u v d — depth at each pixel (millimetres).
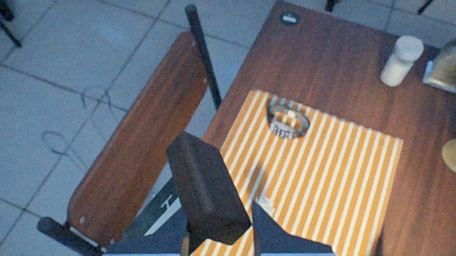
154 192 1344
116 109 1558
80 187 517
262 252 185
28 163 1442
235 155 621
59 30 1757
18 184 1402
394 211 581
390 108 669
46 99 1578
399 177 608
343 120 654
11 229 1324
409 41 624
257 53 725
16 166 1436
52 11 1813
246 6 1838
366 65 713
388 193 592
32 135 1499
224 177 251
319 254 182
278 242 192
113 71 1649
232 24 1782
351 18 1806
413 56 613
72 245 525
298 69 708
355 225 568
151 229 274
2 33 1746
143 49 1708
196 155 246
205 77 769
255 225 211
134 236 288
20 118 1534
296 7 783
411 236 564
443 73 665
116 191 592
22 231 1321
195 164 236
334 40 741
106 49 1706
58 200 1375
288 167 612
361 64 714
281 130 618
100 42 1725
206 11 1820
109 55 1690
